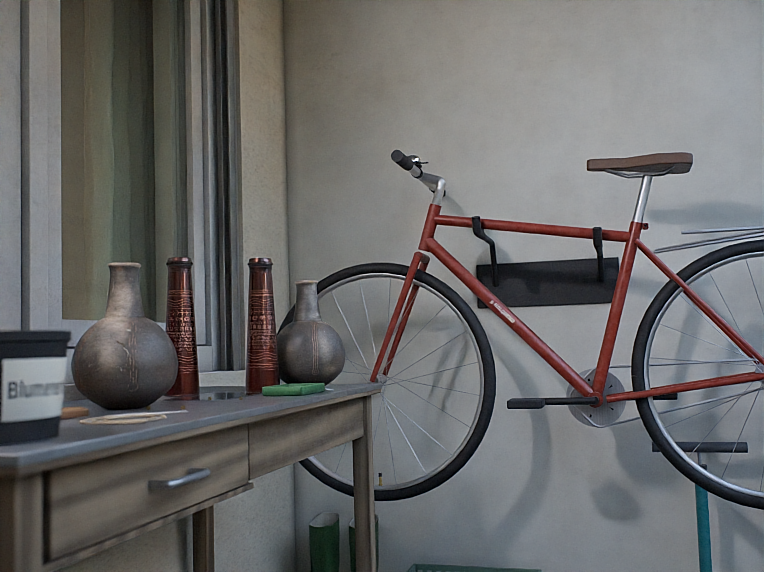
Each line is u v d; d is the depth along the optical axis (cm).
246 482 129.8
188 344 168.0
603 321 248.5
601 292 248.5
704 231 212.4
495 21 263.1
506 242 258.0
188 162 237.9
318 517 262.1
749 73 241.0
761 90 239.8
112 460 96.0
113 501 95.9
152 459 104.2
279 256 271.0
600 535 245.2
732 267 239.3
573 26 256.1
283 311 272.0
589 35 254.5
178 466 110.2
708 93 243.8
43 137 172.5
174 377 137.1
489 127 261.6
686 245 210.2
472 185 262.1
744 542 234.2
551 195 255.0
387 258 268.6
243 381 240.6
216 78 250.5
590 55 254.1
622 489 244.2
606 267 248.6
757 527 233.5
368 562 188.5
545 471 250.7
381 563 263.4
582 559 246.3
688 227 243.2
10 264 163.8
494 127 261.2
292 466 273.1
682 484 239.7
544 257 254.5
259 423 135.9
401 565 261.5
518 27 260.9
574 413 223.8
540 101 257.6
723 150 241.8
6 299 162.2
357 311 270.5
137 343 131.1
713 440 238.0
